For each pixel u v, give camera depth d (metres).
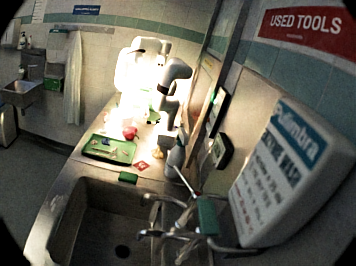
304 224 0.209
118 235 0.769
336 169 0.150
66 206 0.567
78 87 1.526
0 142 1.417
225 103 0.693
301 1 0.295
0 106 1.242
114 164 0.860
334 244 0.144
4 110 1.336
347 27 0.171
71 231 0.610
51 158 1.750
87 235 0.699
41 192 1.328
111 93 1.656
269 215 0.196
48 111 1.687
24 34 1.197
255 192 0.243
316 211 0.193
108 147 0.949
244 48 0.624
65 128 1.807
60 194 0.594
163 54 1.140
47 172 1.563
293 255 0.212
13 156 1.465
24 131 1.783
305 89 0.297
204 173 0.787
